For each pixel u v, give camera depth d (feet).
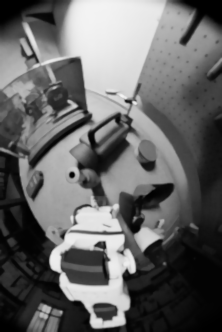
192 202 0.589
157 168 0.901
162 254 0.503
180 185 0.831
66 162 0.798
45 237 2.301
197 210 0.463
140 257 0.714
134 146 0.910
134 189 0.826
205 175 0.282
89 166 0.578
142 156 0.722
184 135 0.387
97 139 0.588
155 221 0.781
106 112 0.981
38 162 0.746
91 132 0.443
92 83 0.704
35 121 0.670
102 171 0.823
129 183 0.831
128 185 0.827
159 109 0.441
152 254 0.638
